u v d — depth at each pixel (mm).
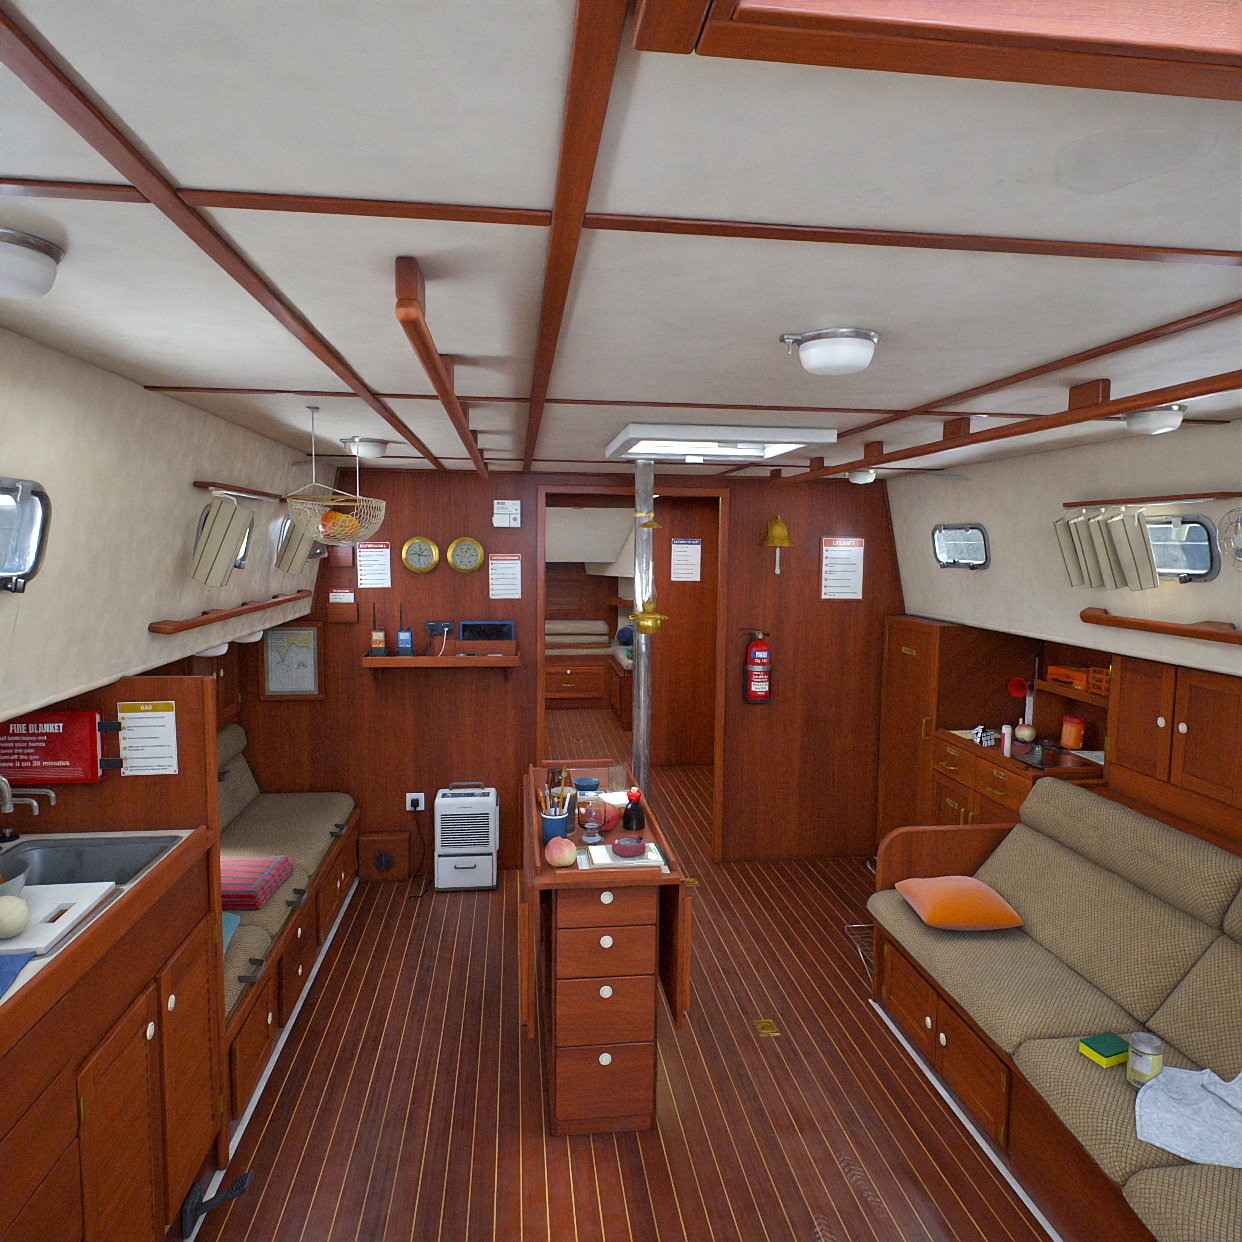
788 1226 2051
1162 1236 1574
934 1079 2622
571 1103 2331
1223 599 2368
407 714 4122
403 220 897
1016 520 3263
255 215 888
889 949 2910
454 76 618
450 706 4145
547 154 740
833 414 2198
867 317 1258
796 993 3115
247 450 2677
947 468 3690
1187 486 2414
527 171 775
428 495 4046
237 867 2968
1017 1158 2198
